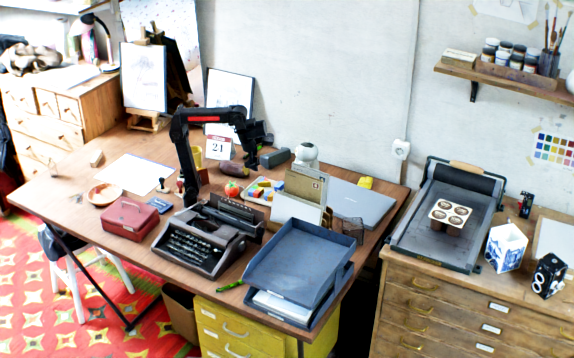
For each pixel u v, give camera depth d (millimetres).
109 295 2954
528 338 1860
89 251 3249
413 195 2527
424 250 1948
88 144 2823
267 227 2245
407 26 2144
